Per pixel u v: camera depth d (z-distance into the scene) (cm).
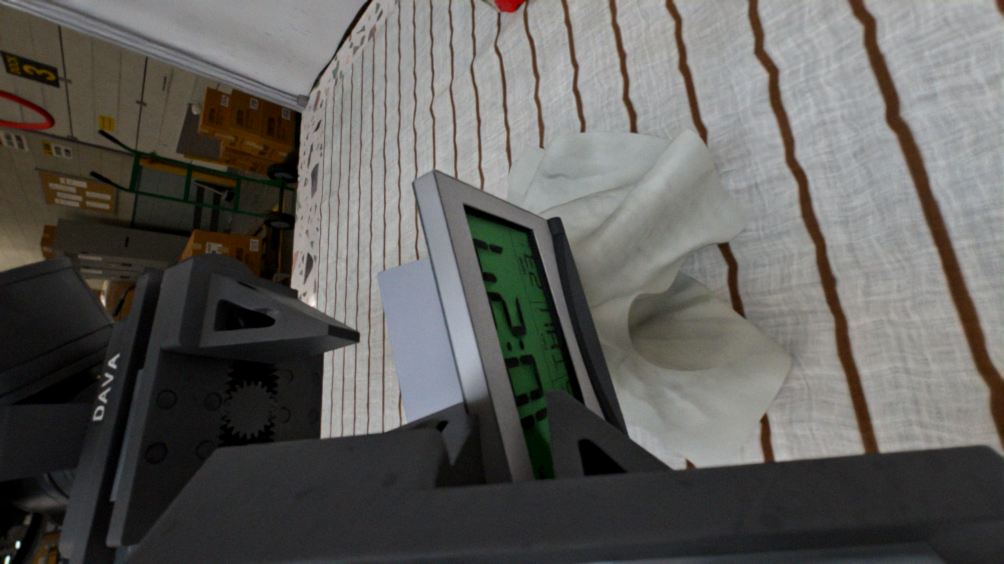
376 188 57.0
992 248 15.3
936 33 17.1
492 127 39.3
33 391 15.9
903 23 17.9
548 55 34.8
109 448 13.0
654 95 26.9
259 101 328.1
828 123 19.8
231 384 17.2
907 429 16.7
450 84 45.4
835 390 18.5
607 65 30.1
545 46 35.2
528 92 36.1
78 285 18.1
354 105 67.1
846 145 19.2
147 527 12.0
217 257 298.1
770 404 20.2
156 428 12.8
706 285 23.1
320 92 82.3
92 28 67.1
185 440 13.4
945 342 16.1
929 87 17.0
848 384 18.2
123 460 12.8
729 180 22.8
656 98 26.8
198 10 67.9
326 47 77.3
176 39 73.1
